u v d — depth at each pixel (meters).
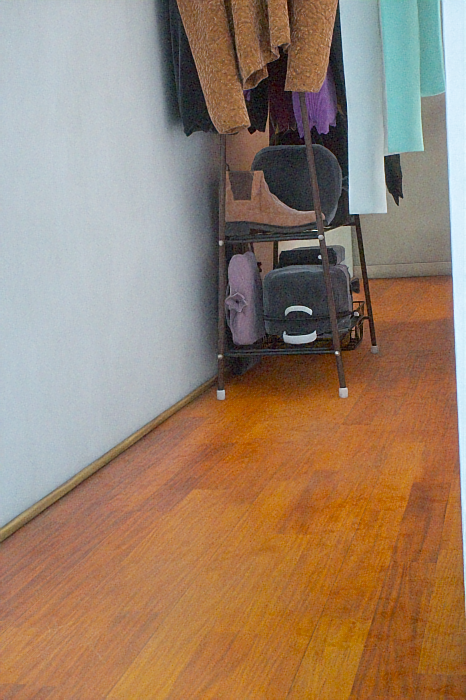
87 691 1.170
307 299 2.679
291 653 1.229
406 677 1.150
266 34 2.439
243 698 1.129
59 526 1.766
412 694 1.112
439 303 4.385
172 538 1.664
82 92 2.118
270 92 2.785
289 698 1.122
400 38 1.413
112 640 1.299
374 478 1.915
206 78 2.463
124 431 2.289
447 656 1.193
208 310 2.949
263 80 3.057
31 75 1.892
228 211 2.699
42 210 1.920
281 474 1.985
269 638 1.273
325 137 3.231
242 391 2.811
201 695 1.142
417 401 2.535
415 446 2.119
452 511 1.699
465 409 0.887
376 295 4.841
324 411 2.498
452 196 0.861
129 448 2.270
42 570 1.562
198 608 1.380
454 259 0.869
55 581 1.513
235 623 1.324
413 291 4.898
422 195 5.522
